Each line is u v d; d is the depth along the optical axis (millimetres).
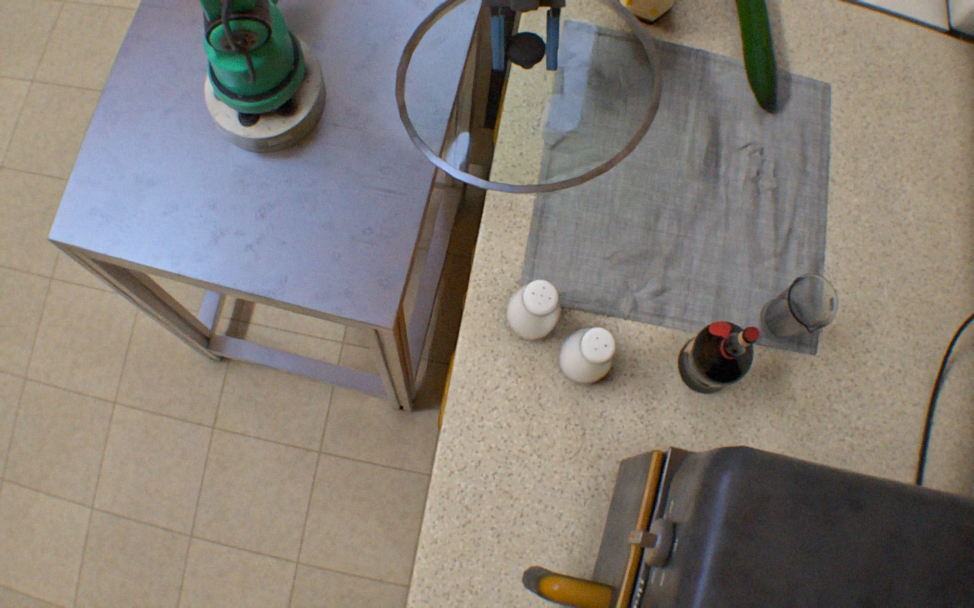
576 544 853
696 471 616
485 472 868
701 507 586
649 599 630
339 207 1026
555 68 850
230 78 911
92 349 1781
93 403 1751
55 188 1870
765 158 971
